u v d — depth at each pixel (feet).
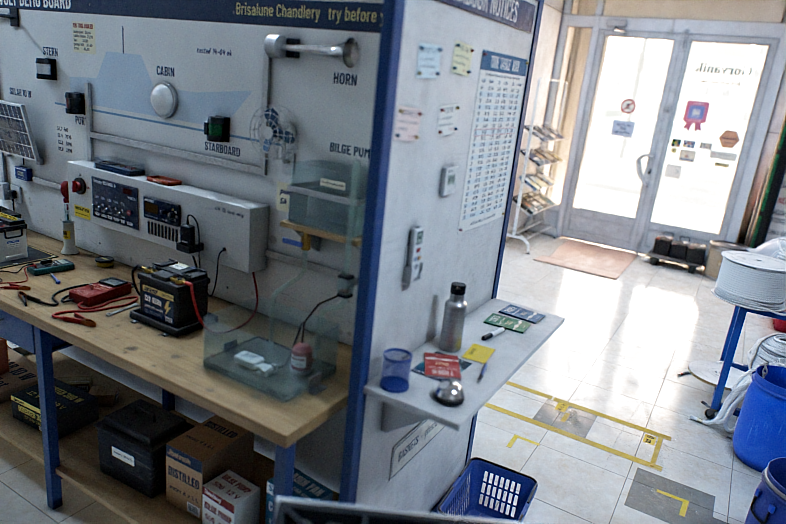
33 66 9.052
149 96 7.889
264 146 6.728
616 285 20.015
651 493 9.548
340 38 6.242
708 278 21.965
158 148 7.925
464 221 6.705
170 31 7.460
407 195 5.436
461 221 6.635
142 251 8.612
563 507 9.012
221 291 7.937
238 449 7.496
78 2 8.233
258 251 7.215
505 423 11.107
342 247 6.773
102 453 7.721
